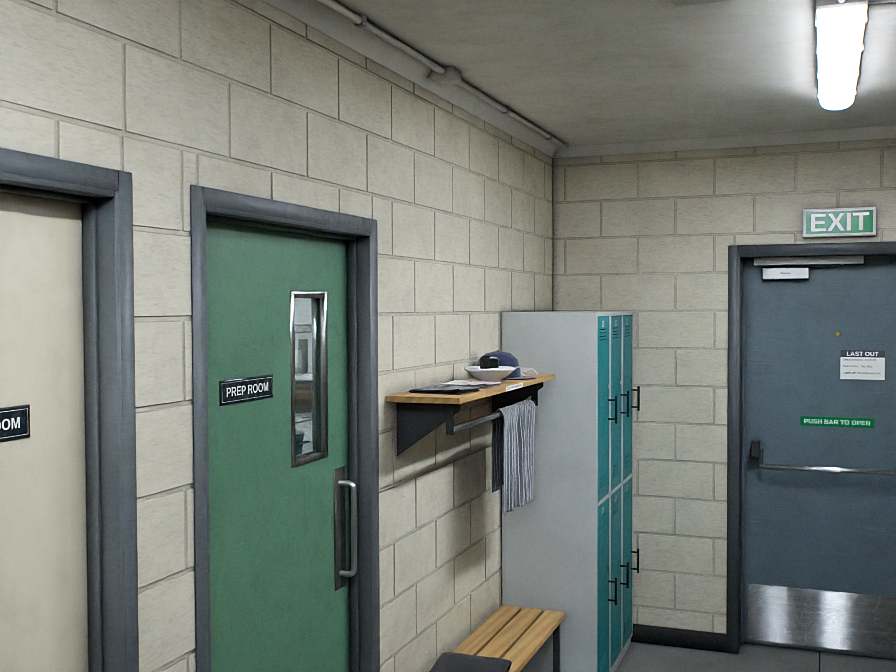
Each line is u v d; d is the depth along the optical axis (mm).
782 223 5026
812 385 5156
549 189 5384
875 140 4861
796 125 4777
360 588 3302
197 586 2366
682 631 5261
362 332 3271
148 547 2202
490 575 4485
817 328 5139
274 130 2693
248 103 2571
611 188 5332
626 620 5134
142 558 2183
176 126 2287
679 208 5206
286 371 2911
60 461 2051
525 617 4375
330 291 3166
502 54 3415
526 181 4971
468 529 4192
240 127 2537
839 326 5101
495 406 4449
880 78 3796
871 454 5065
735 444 5134
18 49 1839
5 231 1909
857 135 4874
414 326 3623
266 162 2655
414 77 3574
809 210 4936
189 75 2332
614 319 4791
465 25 3062
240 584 2689
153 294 2212
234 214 2504
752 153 5068
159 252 2231
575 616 4494
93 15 2025
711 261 5156
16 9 1834
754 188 5070
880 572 5066
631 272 5306
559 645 4397
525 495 4184
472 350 4221
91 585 2120
